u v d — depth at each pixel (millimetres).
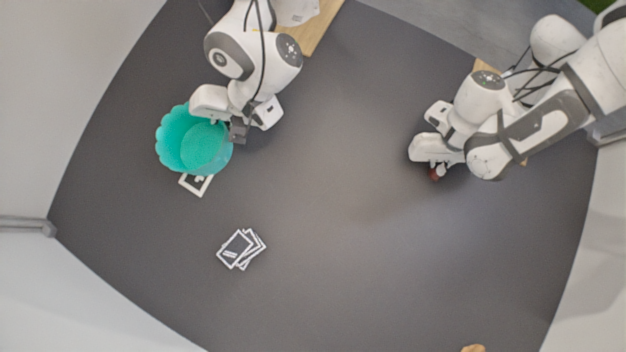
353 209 791
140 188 802
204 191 800
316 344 731
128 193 799
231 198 797
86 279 699
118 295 736
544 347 698
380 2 1842
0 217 588
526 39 1812
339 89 847
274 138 823
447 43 876
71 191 800
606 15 265
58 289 569
